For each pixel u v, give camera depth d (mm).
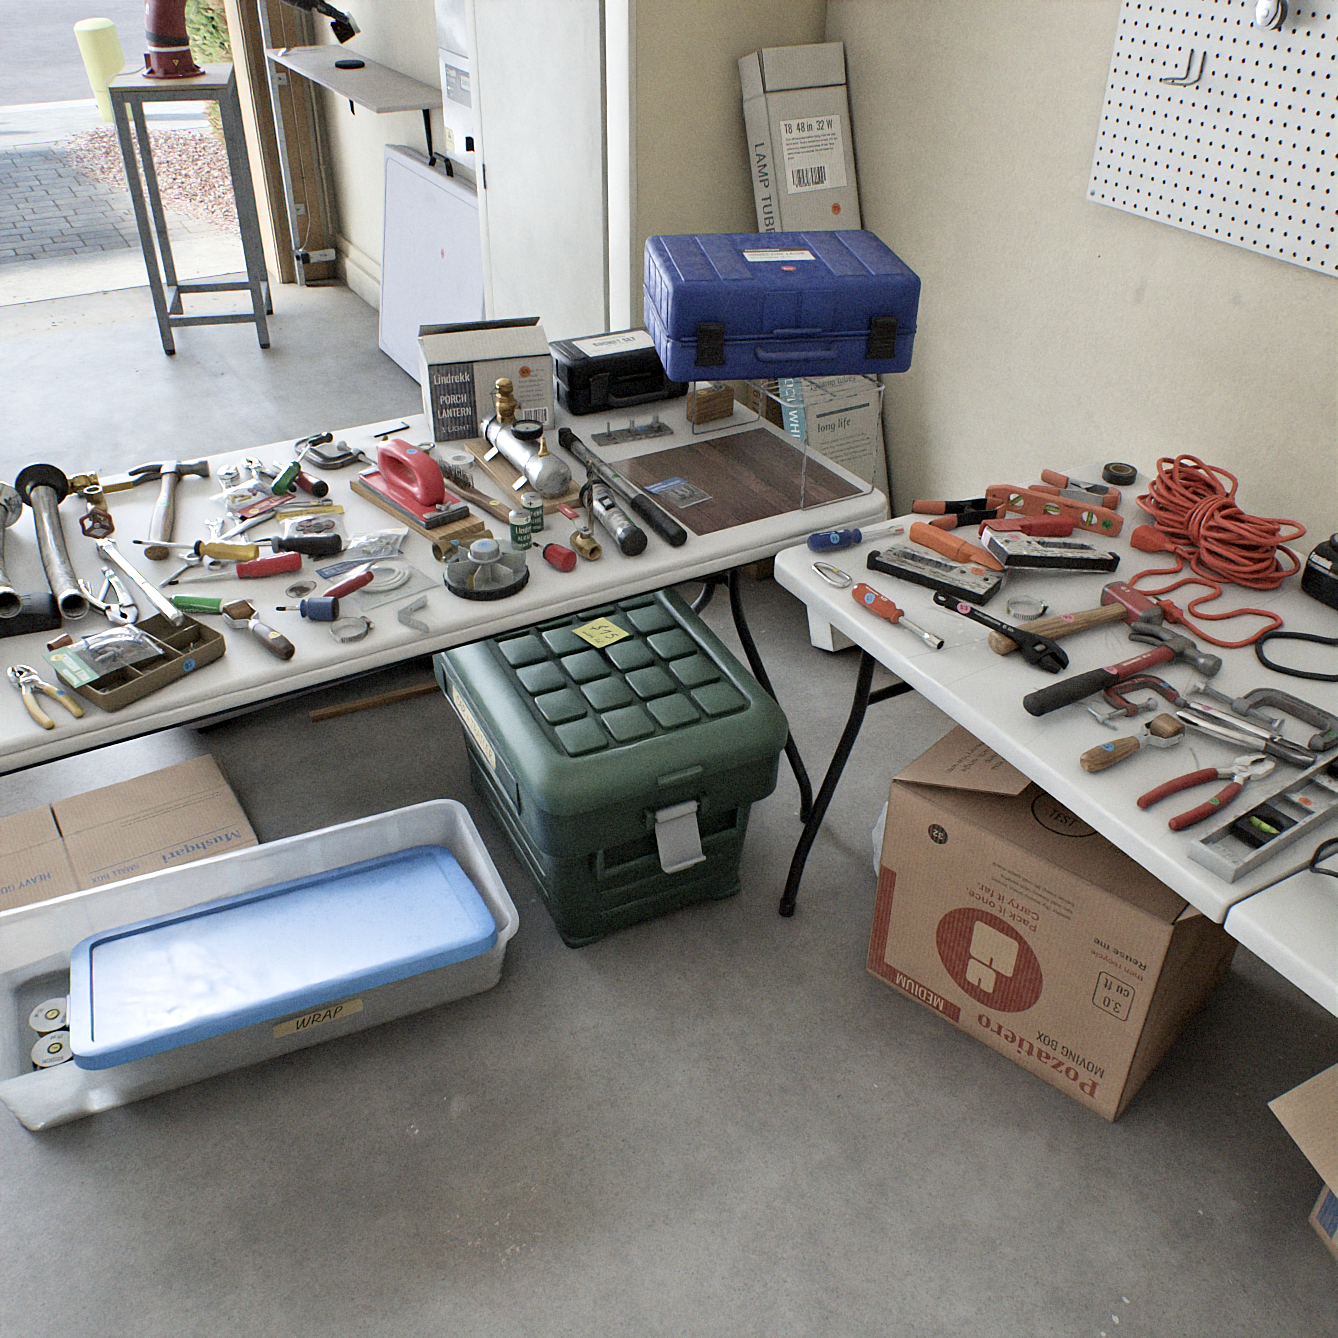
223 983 2107
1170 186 2217
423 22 4180
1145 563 2079
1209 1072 2166
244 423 4346
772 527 2169
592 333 3211
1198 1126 2078
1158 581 2031
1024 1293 1843
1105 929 1925
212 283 5134
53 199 6686
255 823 2666
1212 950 2147
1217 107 2101
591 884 2292
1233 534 1980
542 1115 2084
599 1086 2132
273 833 2641
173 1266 1866
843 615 1947
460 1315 1809
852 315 2151
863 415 3072
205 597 1932
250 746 2880
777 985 2316
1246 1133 2068
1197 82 2120
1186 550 2097
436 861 2433
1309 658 1853
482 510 2211
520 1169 2002
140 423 4338
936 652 1857
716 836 2321
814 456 2404
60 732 1691
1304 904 1440
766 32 2843
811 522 2187
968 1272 1869
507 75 3231
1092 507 2149
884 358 2201
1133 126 2249
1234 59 2053
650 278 2277
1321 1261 1888
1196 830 1542
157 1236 1904
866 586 1951
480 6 3257
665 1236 1911
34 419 4358
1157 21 2153
